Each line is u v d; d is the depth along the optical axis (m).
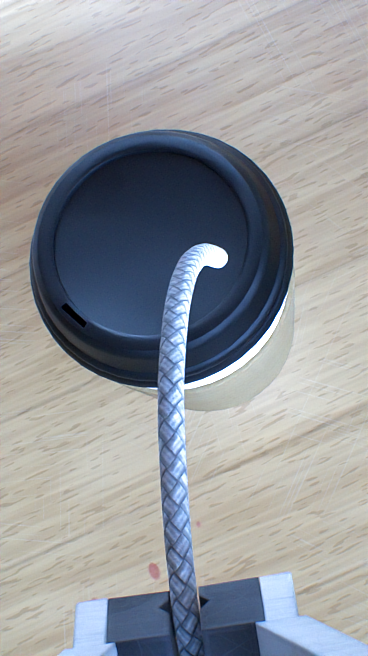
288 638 0.247
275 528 0.509
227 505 0.513
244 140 0.538
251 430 0.517
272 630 0.250
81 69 0.553
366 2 0.542
